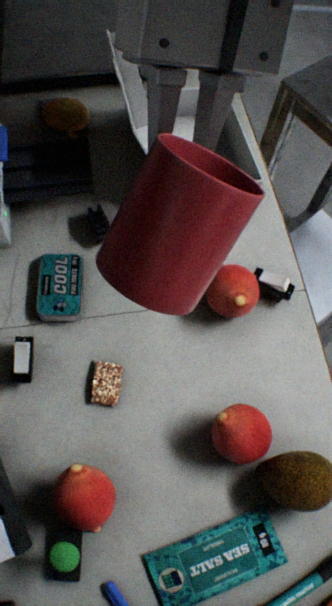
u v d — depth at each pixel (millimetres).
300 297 728
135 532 584
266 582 569
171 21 292
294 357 690
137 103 598
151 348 681
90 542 575
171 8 288
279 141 1005
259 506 607
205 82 355
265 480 579
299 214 1721
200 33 303
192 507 601
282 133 982
